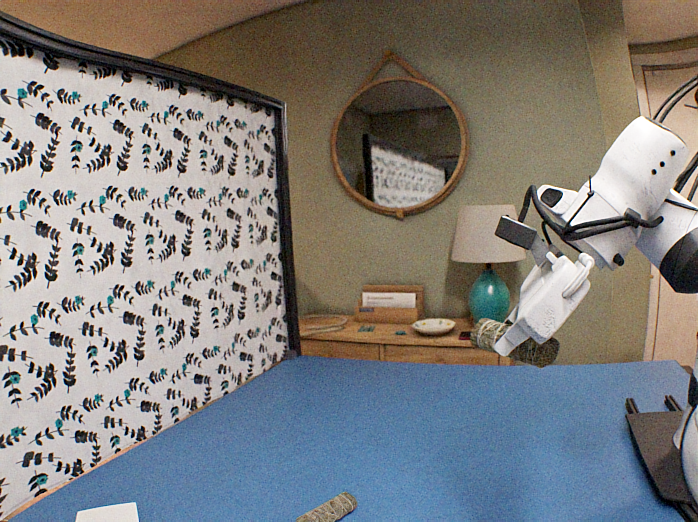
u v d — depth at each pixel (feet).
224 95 3.804
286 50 5.974
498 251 4.395
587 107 4.510
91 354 2.468
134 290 2.857
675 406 2.394
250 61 6.233
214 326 3.698
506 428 2.827
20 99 1.866
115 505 1.913
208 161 3.626
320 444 2.856
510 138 4.979
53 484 1.998
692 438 0.503
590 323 4.849
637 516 1.573
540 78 4.695
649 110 6.707
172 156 3.239
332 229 6.046
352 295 6.054
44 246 2.121
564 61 4.518
